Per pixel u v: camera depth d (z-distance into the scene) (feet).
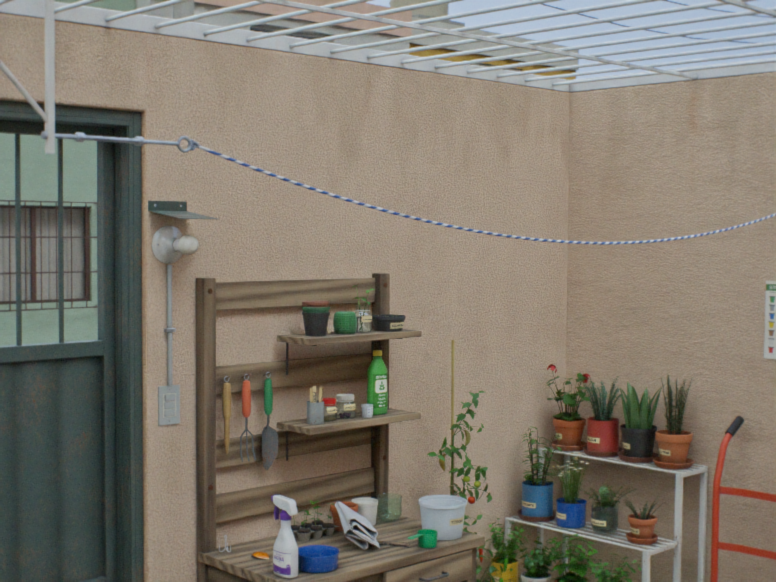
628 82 14.965
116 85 10.953
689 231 14.386
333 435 12.899
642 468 14.991
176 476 11.595
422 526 12.380
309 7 10.004
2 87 10.177
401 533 12.515
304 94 12.519
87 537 11.382
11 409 10.784
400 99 13.501
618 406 15.234
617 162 15.129
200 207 11.663
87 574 11.397
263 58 12.123
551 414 15.666
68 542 11.261
